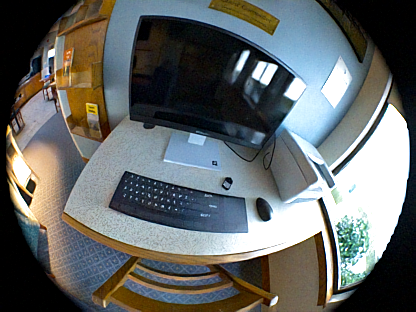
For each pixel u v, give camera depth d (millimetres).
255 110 335
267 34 260
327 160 581
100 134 553
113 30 199
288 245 308
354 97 315
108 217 215
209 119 358
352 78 237
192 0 169
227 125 377
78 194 201
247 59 223
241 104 321
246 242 295
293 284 366
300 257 488
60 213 407
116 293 64
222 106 326
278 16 182
